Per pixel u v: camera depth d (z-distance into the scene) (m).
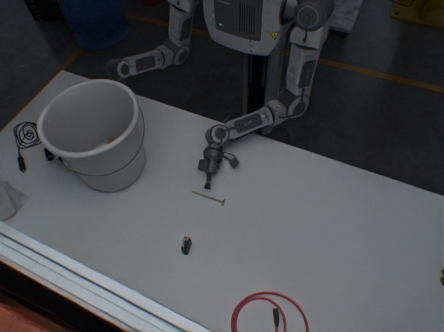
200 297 1.014
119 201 1.204
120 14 2.713
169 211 1.172
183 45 1.457
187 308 1.000
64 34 2.955
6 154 1.345
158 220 1.156
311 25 1.056
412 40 2.662
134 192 1.220
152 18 3.007
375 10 2.890
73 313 1.715
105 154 1.024
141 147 1.193
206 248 1.094
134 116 1.042
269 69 1.528
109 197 1.215
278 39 1.174
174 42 1.446
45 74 2.691
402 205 1.135
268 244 1.089
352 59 2.586
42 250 0.506
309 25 1.058
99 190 1.213
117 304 0.468
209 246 1.097
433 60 2.531
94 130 1.278
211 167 1.182
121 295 0.465
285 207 1.155
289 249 1.077
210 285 1.031
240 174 1.235
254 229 1.119
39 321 0.793
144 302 0.458
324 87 2.447
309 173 1.221
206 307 0.998
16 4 3.249
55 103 1.110
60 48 2.855
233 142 1.314
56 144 1.104
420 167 2.052
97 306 0.459
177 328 0.447
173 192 1.211
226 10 1.157
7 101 2.553
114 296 0.474
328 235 1.094
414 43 2.642
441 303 0.969
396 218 1.112
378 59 2.570
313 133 2.233
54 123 1.118
